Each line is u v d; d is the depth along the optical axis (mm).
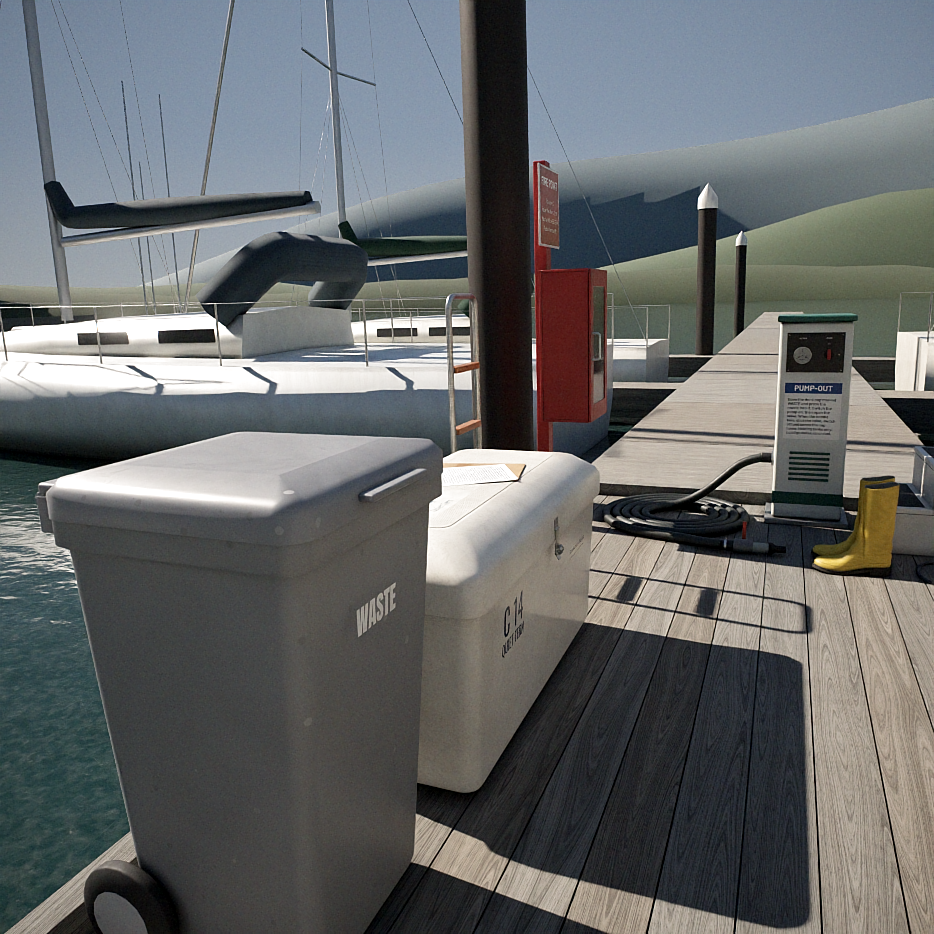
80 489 1103
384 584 1239
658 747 1909
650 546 3461
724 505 3938
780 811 1650
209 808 1178
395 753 1362
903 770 1771
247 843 1164
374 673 1244
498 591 1658
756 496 4075
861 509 2998
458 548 1623
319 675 1081
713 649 2429
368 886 1322
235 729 1109
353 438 1331
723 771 1800
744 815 1689
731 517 3712
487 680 1694
